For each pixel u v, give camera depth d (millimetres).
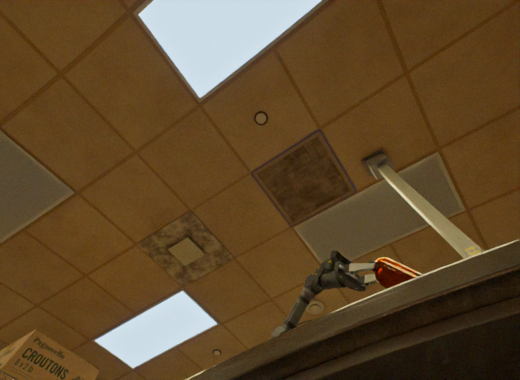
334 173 2216
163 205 2360
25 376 1736
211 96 1969
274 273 2682
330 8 1746
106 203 2356
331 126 2052
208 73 1901
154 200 2340
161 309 2895
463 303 415
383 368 449
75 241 2527
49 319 2945
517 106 1999
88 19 1793
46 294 2799
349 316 457
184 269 2683
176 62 1876
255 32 1796
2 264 2636
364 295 2786
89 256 2601
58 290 2778
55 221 2437
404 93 1954
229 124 2051
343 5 1740
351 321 448
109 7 1763
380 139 2093
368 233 2460
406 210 2354
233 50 1840
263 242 2524
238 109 2003
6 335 3032
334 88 1938
